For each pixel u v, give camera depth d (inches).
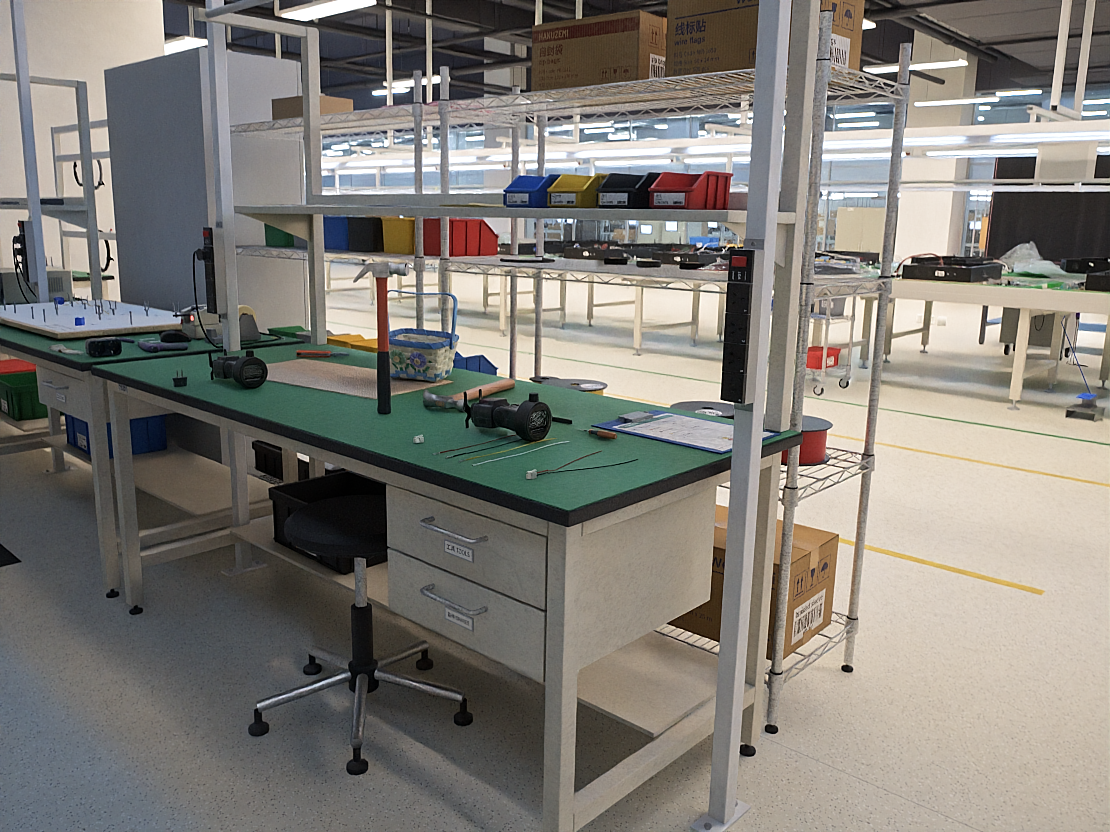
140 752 79.15
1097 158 322.54
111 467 139.66
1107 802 74.35
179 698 88.15
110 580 110.00
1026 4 343.12
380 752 80.02
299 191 152.14
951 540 136.21
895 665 97.37
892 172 85.14
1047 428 212.78
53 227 266.11
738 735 70.09
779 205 71.80
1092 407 223.47
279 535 108.44
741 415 64.54
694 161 372.03
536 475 60.44
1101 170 322.47
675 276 84.20
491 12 493.82
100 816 70.57
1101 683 93.96
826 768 78.75
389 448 67.37
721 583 87.83
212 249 109.51
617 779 65.11
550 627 57.91
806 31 68.13
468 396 83.59
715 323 415.06
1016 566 126.17
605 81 89.84
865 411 228.26
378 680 86.67
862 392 253.67
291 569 120.76
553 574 57.04
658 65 90.01
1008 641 103.31
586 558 60.39
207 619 105.43
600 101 99.58
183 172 144.45
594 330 381.19
